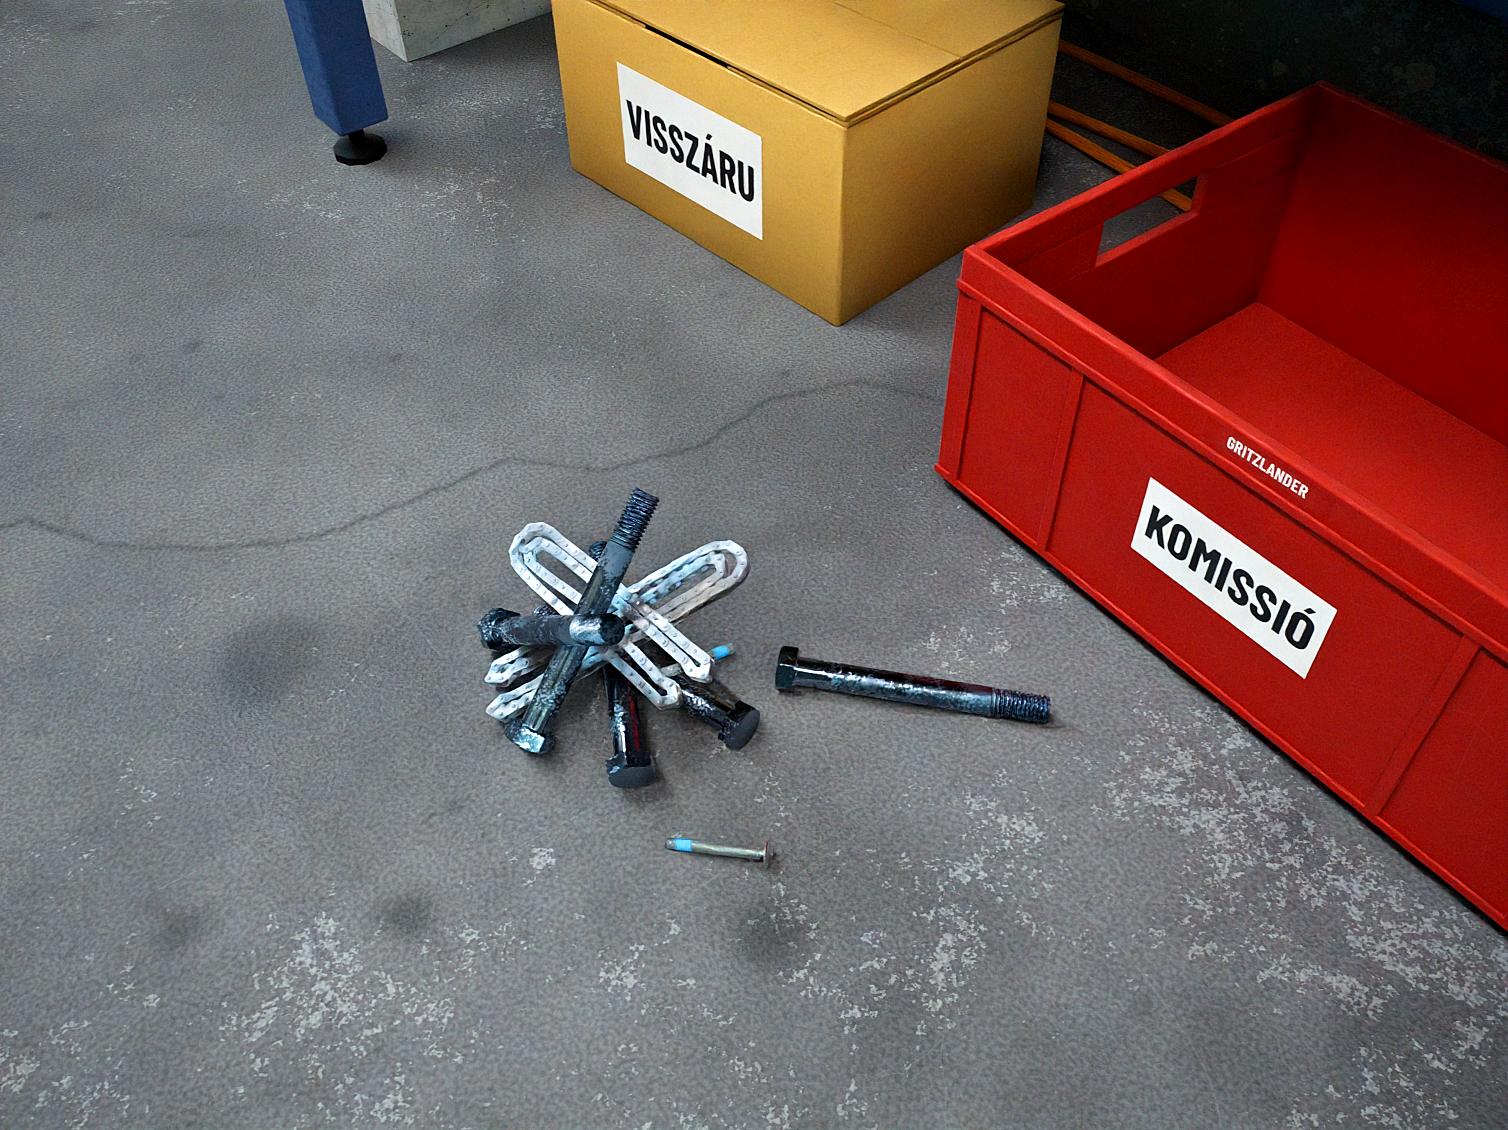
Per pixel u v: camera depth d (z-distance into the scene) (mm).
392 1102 566
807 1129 556
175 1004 597
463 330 934
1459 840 601
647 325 935
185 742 695
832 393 882
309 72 1041
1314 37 1087
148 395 889
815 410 870
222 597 764
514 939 616
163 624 751
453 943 615
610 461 839
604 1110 562
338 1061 578
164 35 1251
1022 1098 563
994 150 950
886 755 684
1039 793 667
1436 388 841
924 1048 579
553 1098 566
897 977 601
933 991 596
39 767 685
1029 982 599
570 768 681
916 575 769
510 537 794
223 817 663
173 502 818
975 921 620
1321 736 644
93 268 991
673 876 638
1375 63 1058
